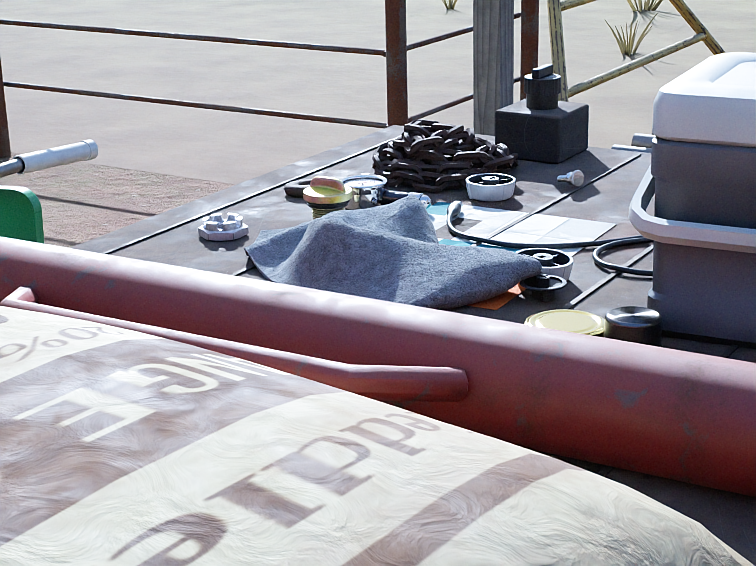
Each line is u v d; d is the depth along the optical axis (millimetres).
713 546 701
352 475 658
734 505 923
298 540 602
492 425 985
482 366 982
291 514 620
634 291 1320
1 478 636
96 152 4721
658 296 1198
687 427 910
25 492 623
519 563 618
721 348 1181
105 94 5799
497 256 1307
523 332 991
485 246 1458
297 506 626
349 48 5116
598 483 703
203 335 1092
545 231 1502
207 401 720
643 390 928
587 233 1491
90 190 5584
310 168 1787
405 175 1671
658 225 1154
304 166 1797
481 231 1508
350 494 642
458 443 712
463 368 987
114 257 1180
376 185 1582
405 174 1671
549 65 1802
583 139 1823
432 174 1666
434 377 967
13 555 575
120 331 848
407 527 623
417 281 1289
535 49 5815
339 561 592
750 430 891
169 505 616
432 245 1331
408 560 602
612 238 1477
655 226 1156
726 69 1220
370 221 1416
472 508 647
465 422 996
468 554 615
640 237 1460
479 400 981
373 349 1022
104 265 1163
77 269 1168
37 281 1176
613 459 951
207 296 1101
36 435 677
